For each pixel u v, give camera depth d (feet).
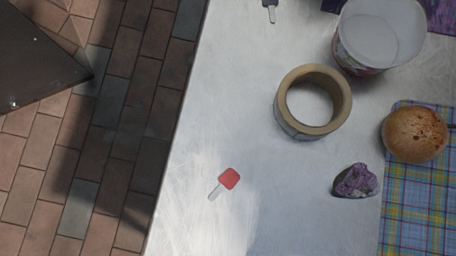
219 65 1.816
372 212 1.687
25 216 4.533
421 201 1.689
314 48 1.826
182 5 4.995
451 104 1.770
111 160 4.639
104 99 4.771
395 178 1.708
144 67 4.850
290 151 1.739
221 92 1.792
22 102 4.596
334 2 1.857
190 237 1.675
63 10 4.697
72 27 4.764
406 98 1.777
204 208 1.697
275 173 1.721
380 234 1.666
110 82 4.822
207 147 1.746
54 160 4.651
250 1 1.873
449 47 1.819
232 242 1.669
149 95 4.784
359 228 1.675
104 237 4.480
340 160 1.729
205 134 1.757
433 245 1.656
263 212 1.691
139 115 4.739
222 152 1.741
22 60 3.763
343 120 1.602
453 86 1.785
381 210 1.684
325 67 1.644
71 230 4.497
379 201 1.695
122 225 4.502
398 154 1.624
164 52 4.882
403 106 1.662
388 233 1.666
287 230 1.676
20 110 4.767
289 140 1.748
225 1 1.874
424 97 1.777
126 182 4.590
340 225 1.678
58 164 4.641
